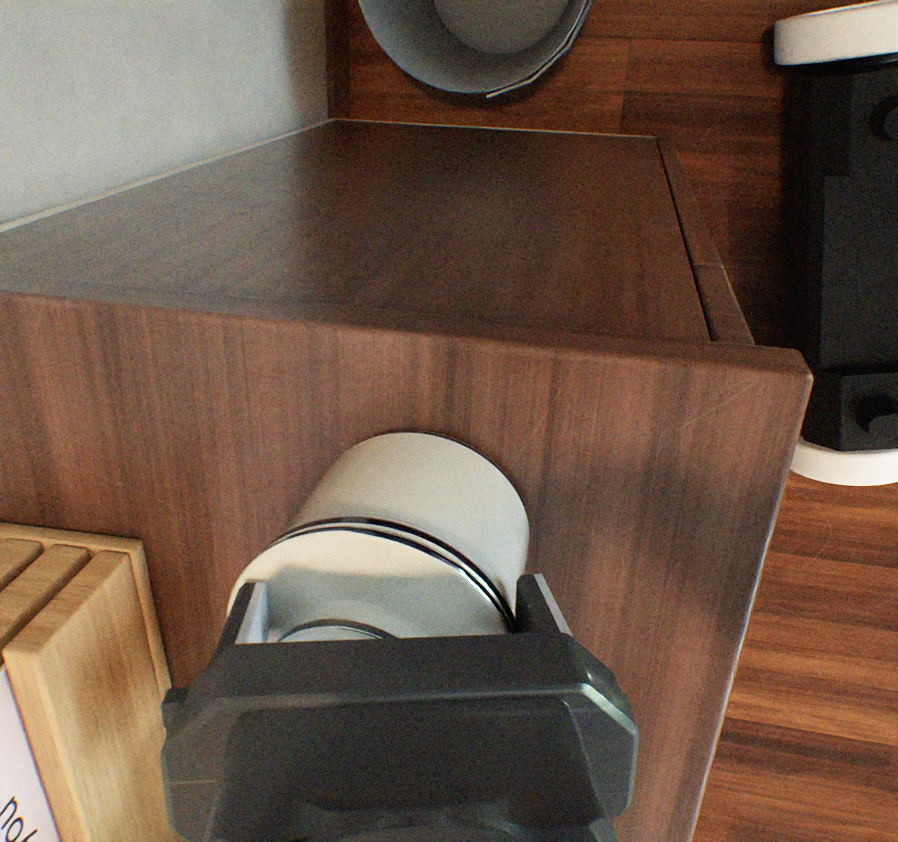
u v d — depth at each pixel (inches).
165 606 16.51
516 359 12.56
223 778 6.90
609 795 8.25
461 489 12.16
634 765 8.21
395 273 17.38
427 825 5.97
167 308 13.53
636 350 12.42
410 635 10.45
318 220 21.61
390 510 11.16
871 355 38.80
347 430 13.76
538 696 7.77
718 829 65.12
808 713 58.23
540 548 14.02
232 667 8.02
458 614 10.48
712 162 43.42
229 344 13.48
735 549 13.25
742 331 14.96
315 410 13.71
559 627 9.59
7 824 13.64
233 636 9.36
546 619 9.79
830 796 61.23
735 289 46.12
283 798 6.56
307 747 7.11
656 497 13.13
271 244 19.23
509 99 44.09
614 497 13.28
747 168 43.21
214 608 16.25
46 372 14.50
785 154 42.54
